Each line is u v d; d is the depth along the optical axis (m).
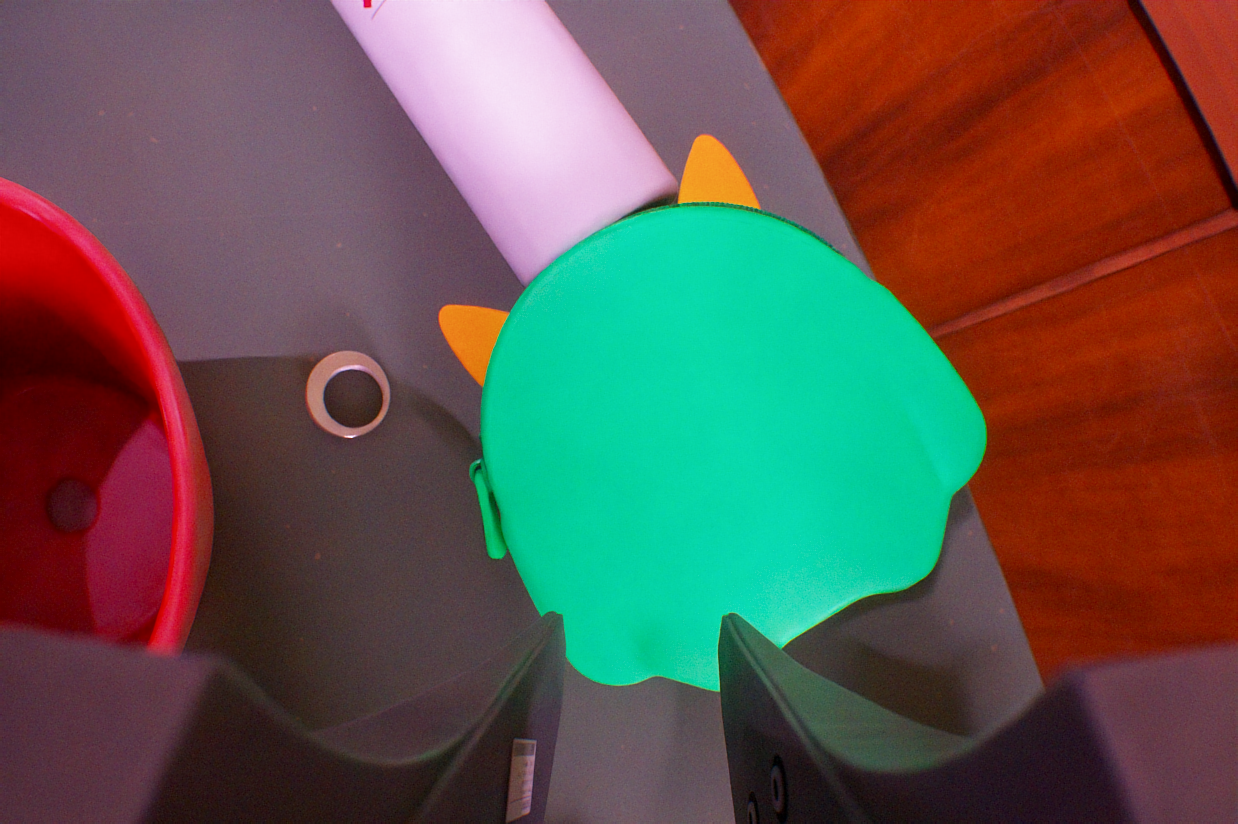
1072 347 0.324
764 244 0.172
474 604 0.207
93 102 0.197
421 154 0.225
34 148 0.190
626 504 0.181
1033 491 0.377
